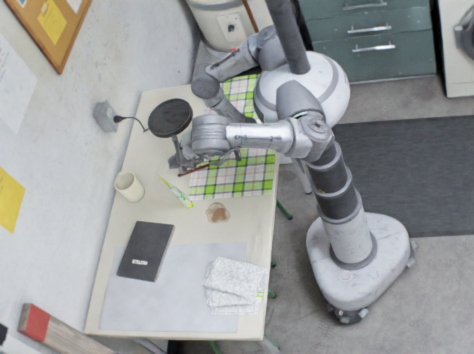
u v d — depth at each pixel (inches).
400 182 104.12
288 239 105.12
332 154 67.25
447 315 88.58
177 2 111.19
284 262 102.86
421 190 101.95
